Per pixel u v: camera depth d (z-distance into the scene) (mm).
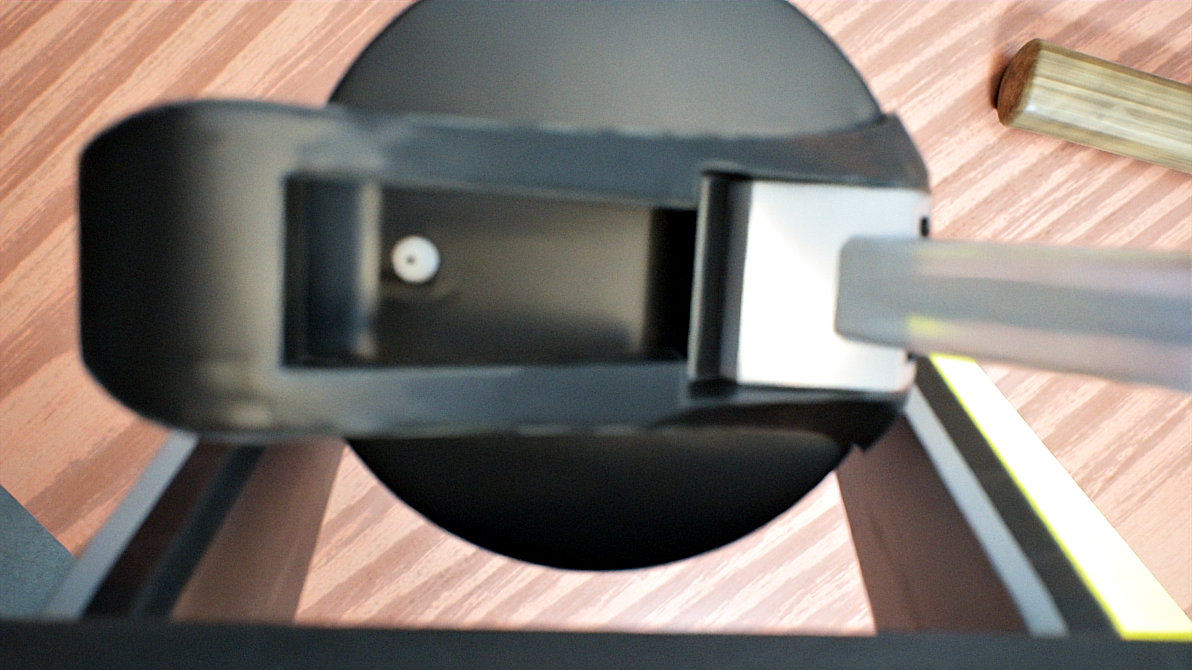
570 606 343
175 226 54
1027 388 341
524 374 64
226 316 55
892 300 77
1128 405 344
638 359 72
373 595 339
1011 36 324
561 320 92
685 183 69
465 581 340
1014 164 330
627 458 94
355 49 314
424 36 87
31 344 322
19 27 308
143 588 68
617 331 92
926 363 103
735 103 90
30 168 314
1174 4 325
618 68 89
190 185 54
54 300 320
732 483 95
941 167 329
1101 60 307
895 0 321
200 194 54
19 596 1070
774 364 82
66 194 316
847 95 90
